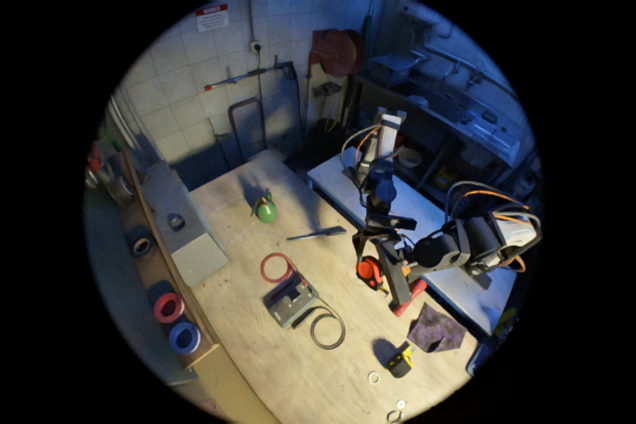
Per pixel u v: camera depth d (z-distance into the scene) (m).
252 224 0.846
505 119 1.521
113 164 0.517
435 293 1.681
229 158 1.824
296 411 0.499
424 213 0.945
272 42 1.362
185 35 0.971
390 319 0.667
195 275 0.644
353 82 2.101
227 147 1.732
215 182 0.964
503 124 1.558
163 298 0.324
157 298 0.335
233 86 1.407
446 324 0.657
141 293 0.319
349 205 0.942
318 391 0.536
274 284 0.713
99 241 0.274
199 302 0.656
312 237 0.821
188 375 0.275
